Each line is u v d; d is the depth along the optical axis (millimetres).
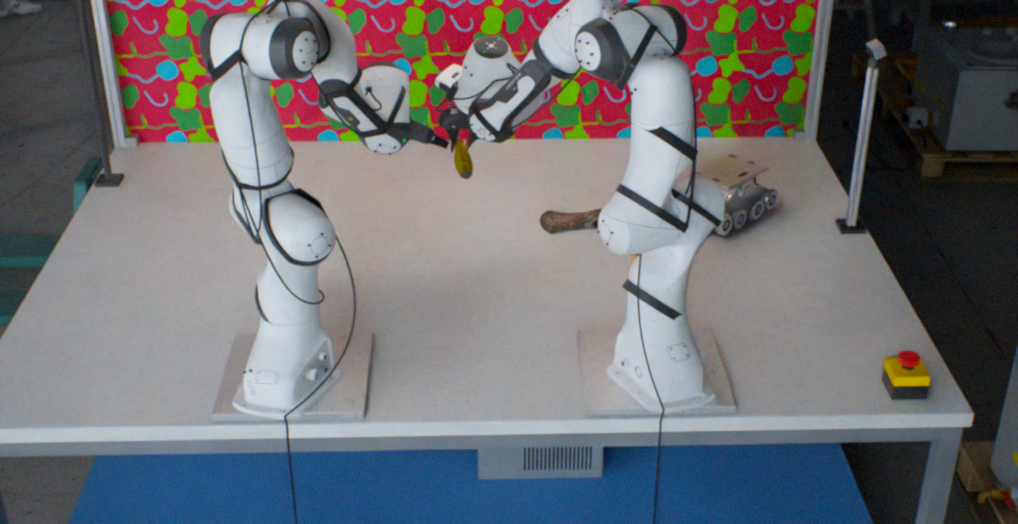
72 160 5338
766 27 3394
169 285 2820
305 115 3472
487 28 3370
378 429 2385
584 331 2629
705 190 2350
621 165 3379
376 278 2850
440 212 3135
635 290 2385
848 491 3118
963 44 5249
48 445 2390
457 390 2472
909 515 3392
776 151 3462
